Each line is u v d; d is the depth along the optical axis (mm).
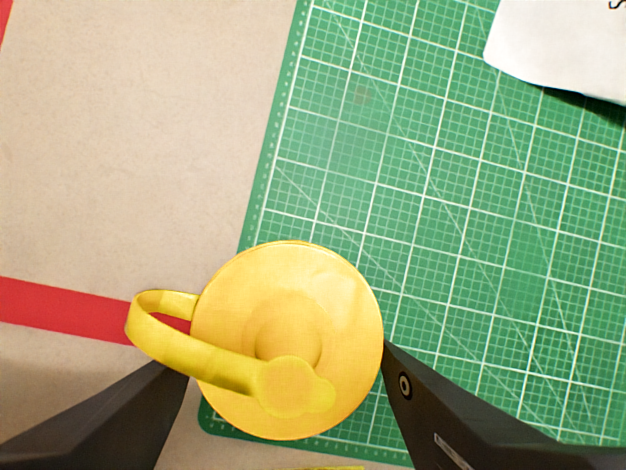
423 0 312
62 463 59
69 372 281
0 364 275
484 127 319
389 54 309
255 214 295
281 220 298
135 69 287
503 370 322
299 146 300
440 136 314
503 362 322
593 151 332
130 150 286
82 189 282
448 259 315
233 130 296
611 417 334
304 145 300
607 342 334
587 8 305
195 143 292
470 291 318
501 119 321
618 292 335
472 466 70
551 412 327
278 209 298
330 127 303
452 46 316
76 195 282
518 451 58
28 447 61
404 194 310
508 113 322
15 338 276
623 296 336
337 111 303
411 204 311
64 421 69
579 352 330
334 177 303
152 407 88
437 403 82
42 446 62
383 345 117
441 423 80
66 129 281
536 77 320
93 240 283
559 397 328
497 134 321
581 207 331
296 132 299
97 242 283
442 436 80
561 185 328
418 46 312
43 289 279
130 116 286
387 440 309
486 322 320
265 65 299
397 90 310
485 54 316
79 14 282
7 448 61
